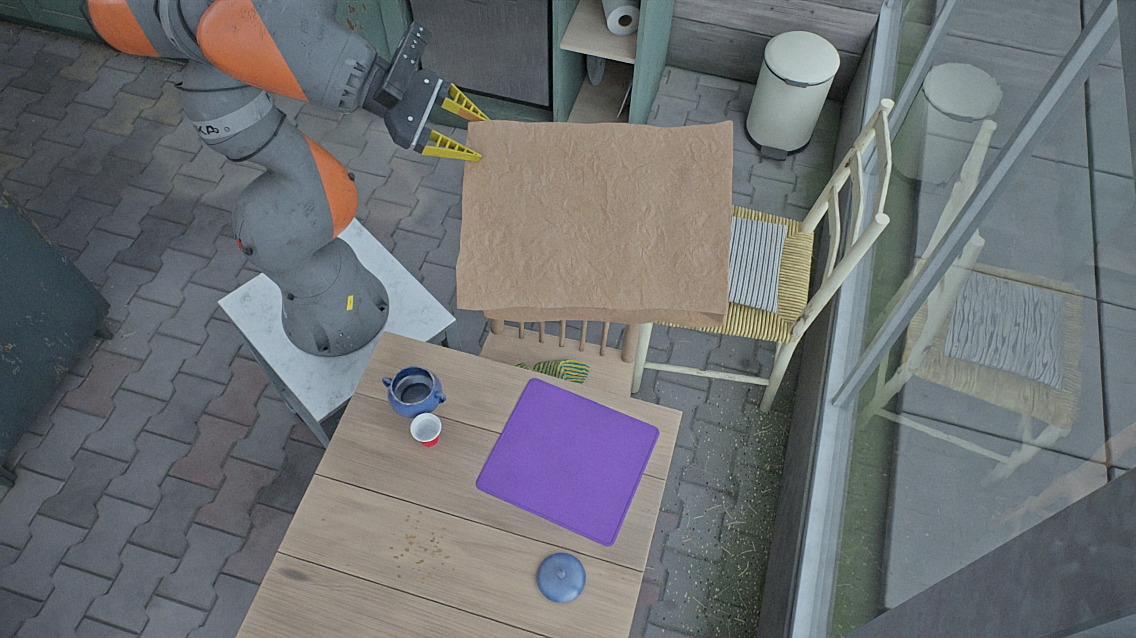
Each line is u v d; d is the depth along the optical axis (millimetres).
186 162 2896
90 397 2410
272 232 1454
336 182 1504
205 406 2407
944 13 1934
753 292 2044
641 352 2220
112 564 2157
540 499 1497
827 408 2017
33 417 2278
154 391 2423
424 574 1424
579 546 1454
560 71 2593
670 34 3059
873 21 2776
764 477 2313
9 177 2847
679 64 3164
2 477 2213
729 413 2416
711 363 2510
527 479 1516
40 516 2221
